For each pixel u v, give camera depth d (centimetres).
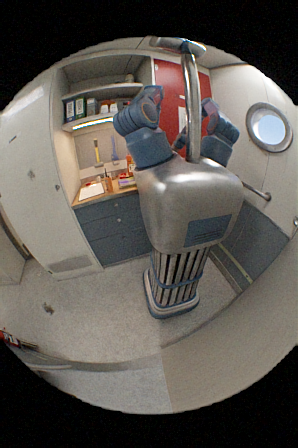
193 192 26.0
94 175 113.6
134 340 70.8
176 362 18.8
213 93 47.9
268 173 46.6
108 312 91.7
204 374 6.8
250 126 41.0
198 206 27.7
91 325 78.0
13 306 53.8
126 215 98.5
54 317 73.4
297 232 26.9
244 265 84.6
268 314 11.4
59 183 62.0
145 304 100.0
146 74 37.0
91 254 108.5
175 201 26.6
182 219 29.3
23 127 22.5
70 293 102.3
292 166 25.8
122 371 42.7
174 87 43.7
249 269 78.5
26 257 130.2
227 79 24.4
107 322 83.2
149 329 79.8
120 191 84.9
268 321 9.2
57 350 41.8
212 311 86.3
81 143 87.5
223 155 33.2
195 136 27.8
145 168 33.9
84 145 90.2
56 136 45.9
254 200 65.5
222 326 31.9
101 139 93.6
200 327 63.9
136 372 43.2
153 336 74.2
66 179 69.5
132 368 46.6
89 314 87.1
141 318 88.6
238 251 91.0
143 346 66.2
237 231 89.2
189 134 28.2
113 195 82.6
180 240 34.0
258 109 25.6
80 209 79.8
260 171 52.5
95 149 94.9
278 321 6.1
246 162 61.1
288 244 35.6
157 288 74.5
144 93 25.9
